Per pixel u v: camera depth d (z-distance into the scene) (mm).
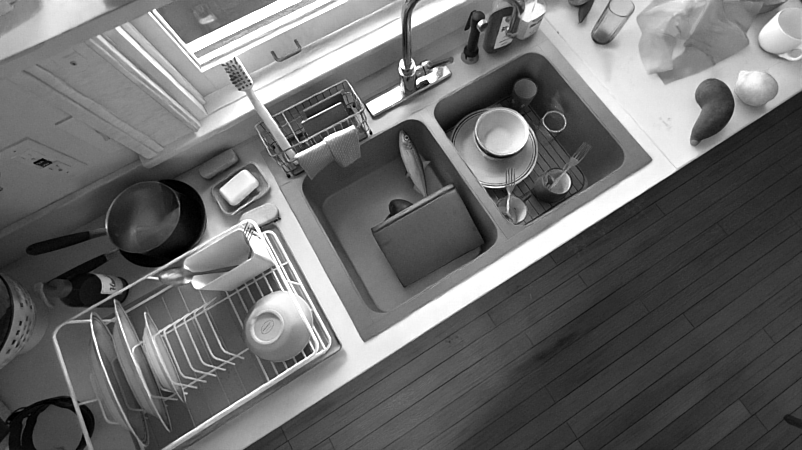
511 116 981
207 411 729
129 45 573
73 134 645
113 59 556
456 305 782
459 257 998
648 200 1791
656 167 860
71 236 734
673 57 939
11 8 376
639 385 1572
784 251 1717
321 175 911
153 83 640
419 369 1601
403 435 1533
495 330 1640
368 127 869
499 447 1517
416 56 950
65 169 696
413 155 950
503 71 965
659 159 865
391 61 935
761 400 1550
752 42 948
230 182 822
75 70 541
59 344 772
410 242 922
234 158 845
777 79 918
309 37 807
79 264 816
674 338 1621
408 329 770
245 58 763
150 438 718
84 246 827
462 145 1034
